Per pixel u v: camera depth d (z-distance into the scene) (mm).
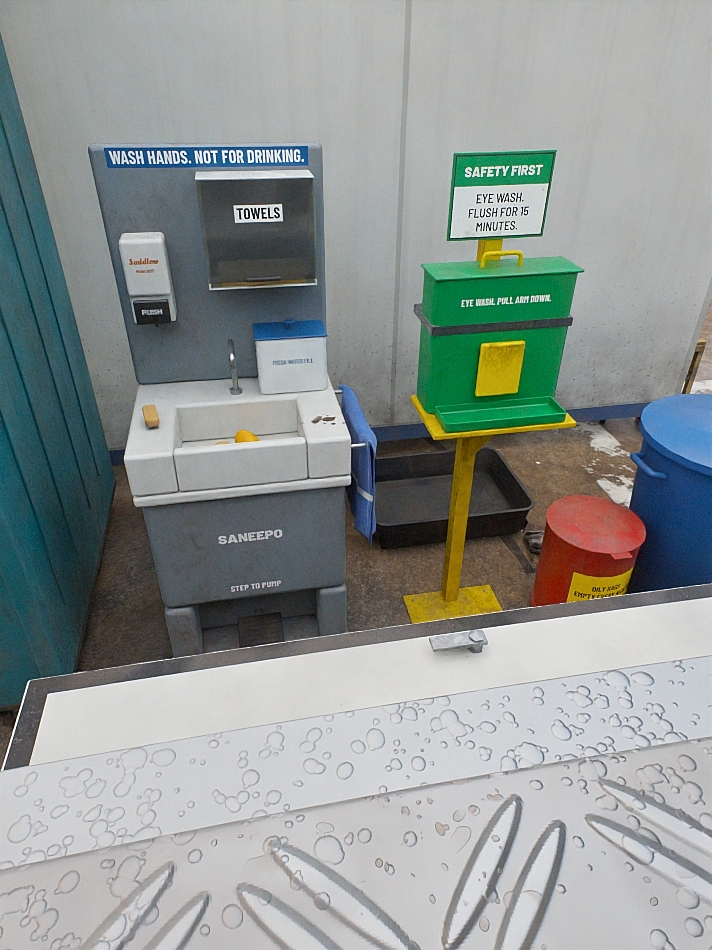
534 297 1651
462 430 1701
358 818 114
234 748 138
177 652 2037
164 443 1669
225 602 2121
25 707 785
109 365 2693
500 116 2464
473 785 119
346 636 878
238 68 2228
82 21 2089
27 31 2077
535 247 2767
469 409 1789
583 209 2715
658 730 143
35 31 2081
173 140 2304
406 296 2772
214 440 1929
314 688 806
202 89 2241
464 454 2040
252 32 2181
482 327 1667
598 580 2086
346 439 1706
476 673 827
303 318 1927
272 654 851
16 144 1972
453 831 112
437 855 109
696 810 116
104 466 2675
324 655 849
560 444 3361
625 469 3165
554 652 856
